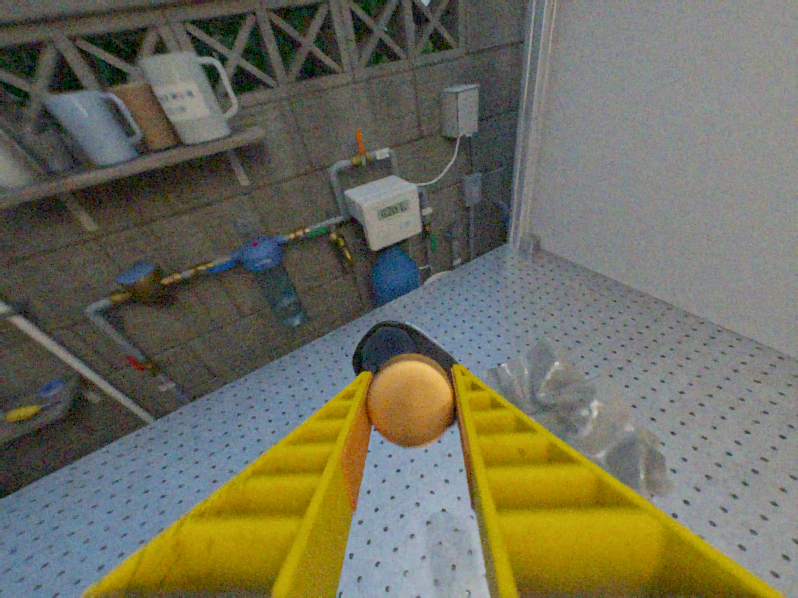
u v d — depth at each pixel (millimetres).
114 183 750
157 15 651
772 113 399
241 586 70
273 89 805
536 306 658
